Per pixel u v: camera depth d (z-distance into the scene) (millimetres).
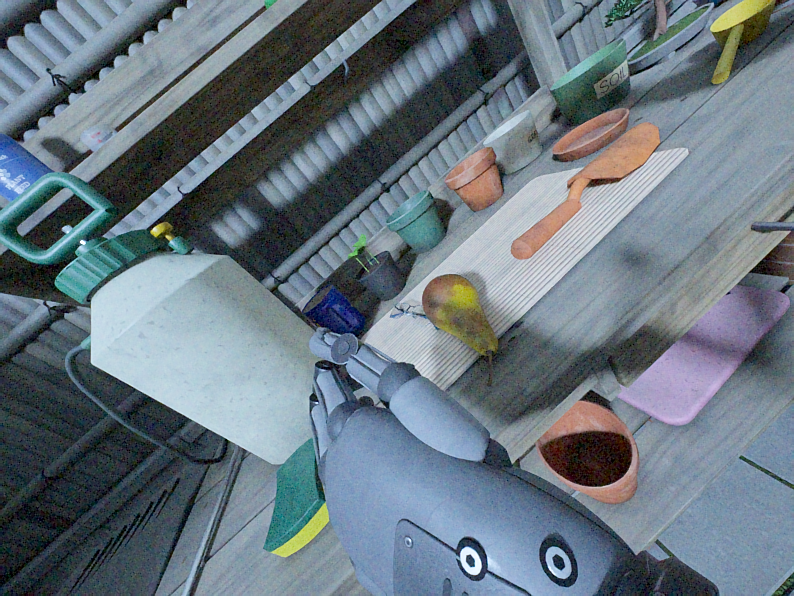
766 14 362
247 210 749
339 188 805
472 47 802
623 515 497
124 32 580
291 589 223
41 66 567
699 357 571
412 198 633
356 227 849
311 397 157
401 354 363
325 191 794
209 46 476
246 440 326
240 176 535
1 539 794
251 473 395
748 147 255
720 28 406
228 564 290
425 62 780
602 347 218
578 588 60
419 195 618
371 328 483
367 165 811
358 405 117
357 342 133
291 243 809
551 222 317
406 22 546
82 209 411
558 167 487
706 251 224
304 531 238
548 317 259
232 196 540
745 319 569
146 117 373
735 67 364
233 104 471
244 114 526
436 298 288
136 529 547
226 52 379
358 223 848
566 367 213
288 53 463
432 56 786
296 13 395
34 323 668
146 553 444
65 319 702
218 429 317
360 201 816
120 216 507
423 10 549
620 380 294
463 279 299
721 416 509
